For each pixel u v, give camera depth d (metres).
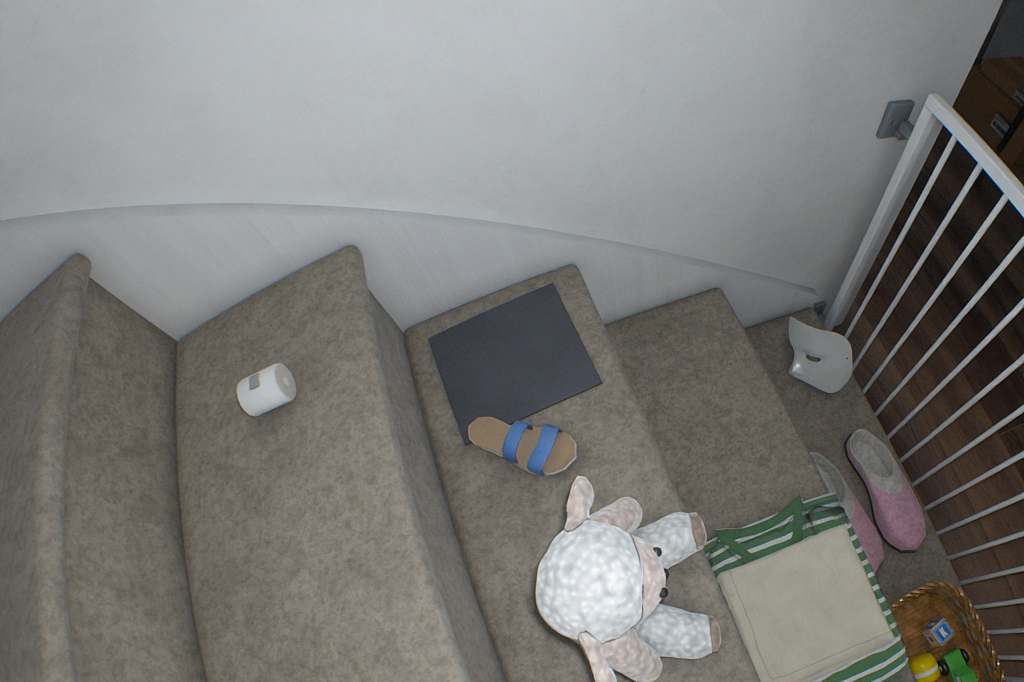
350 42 0.333
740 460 0.856
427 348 0.695
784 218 0.849
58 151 0.239
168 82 0.265
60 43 0.164
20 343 0.290
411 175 0.505
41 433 0.267
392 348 0.638
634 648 0.487
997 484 1.246
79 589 0.290
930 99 0.593
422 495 0.569
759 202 0.788
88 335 0.349
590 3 0.394
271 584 0.427
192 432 0.464
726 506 0.837
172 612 0.394
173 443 0.463
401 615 0.424
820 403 1.087
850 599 0.753
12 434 0.266
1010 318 0.669
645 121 0.565
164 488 0.432
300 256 0.507
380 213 0.524
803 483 0.848
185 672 0.384
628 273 0.814
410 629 0.421
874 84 0.604
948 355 1.335
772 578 0.759
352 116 0.404
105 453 0.356
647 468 0.654
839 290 1.074
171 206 0.368
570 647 0.601
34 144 0.215
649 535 0.582
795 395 1.090
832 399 1.090
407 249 0.581
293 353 0.486
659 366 0.896
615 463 0.655
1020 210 0.557
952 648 0.956
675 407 0.877
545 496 0.644
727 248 0.877
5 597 0.233
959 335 1.353
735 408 0.878
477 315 0.704
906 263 1.410
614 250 0.749
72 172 0.265
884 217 0.833
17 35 0.127
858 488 1.042
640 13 0.422
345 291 0.505
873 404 1.293
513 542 0.630
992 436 1.279
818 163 0.739
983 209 1.485
